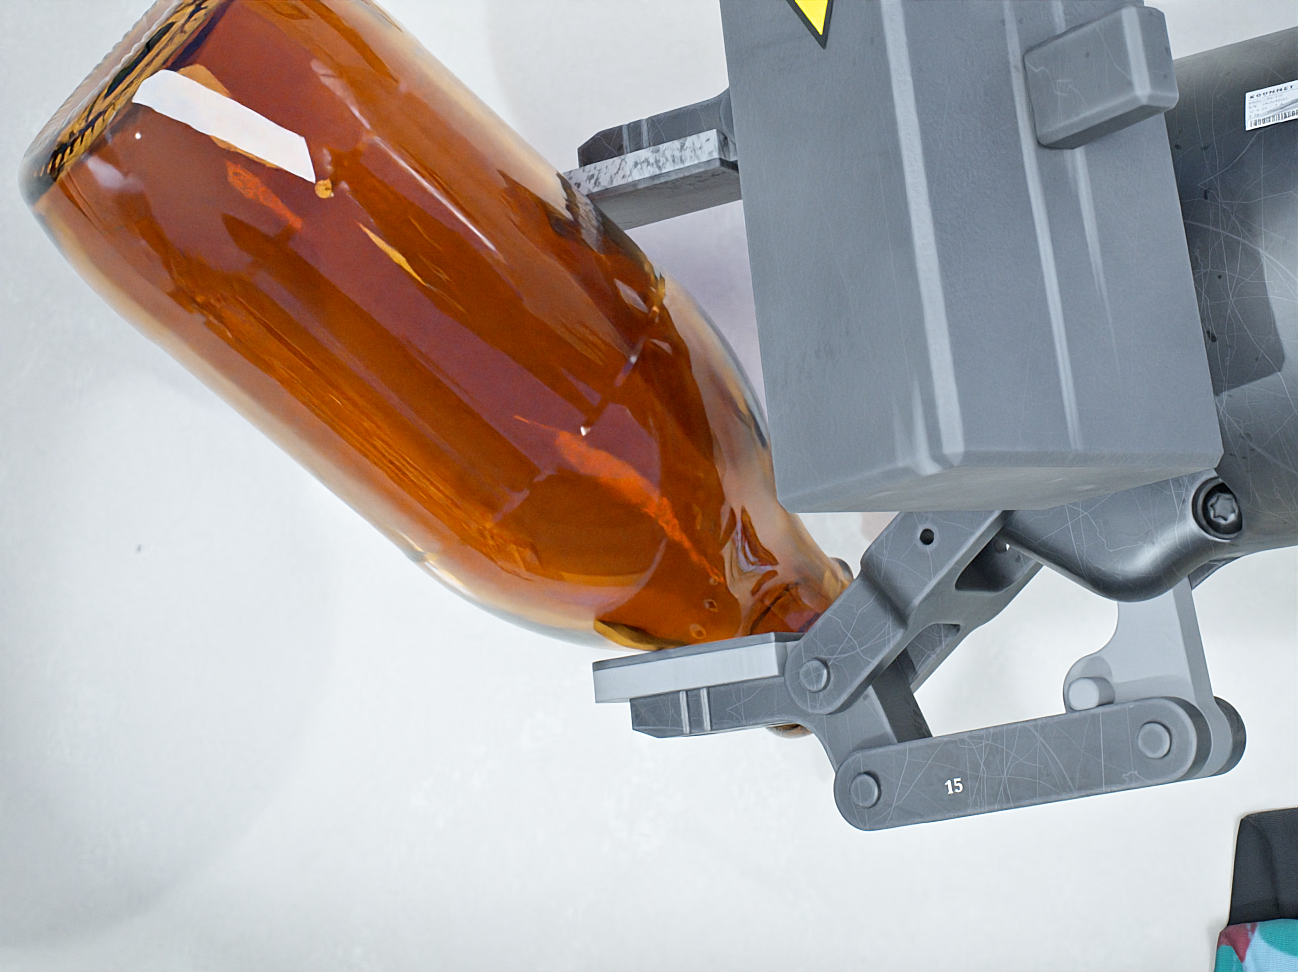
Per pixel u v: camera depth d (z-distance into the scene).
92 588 0.473
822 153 0.258
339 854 0.458
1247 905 0.450
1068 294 0.255
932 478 0.245
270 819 0.460
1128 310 0.261
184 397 0.483
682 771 0.461
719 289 0.487
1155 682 0.328
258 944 0.454
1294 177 0.300
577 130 0.497
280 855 0.459
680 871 0.456
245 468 0.479
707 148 0.379
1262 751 0.460
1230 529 0.323
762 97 0.268
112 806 0.462
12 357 0.486
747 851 0.457
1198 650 0.333
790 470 0.257
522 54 0.502
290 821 0.460
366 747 0.464
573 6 0.504
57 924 0.456
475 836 0.459
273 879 0.457
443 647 0.469
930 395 0.240
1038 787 0.326
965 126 0.253
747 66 0.271
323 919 0.455
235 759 0.464
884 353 0.247
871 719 0.347
